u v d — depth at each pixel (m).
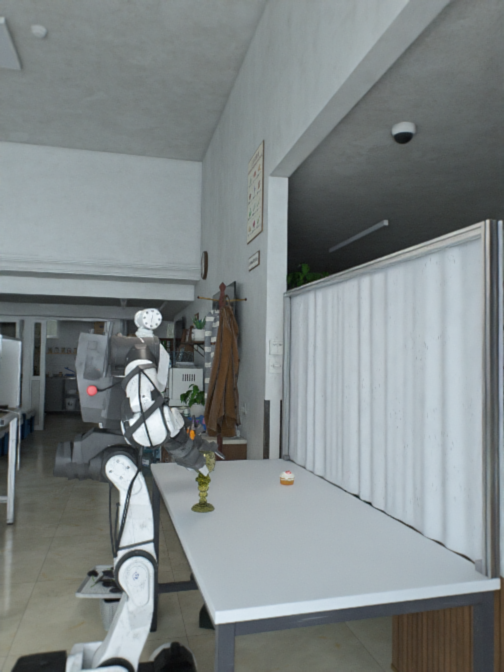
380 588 1.241
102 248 5.803
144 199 5.933
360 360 2.078
